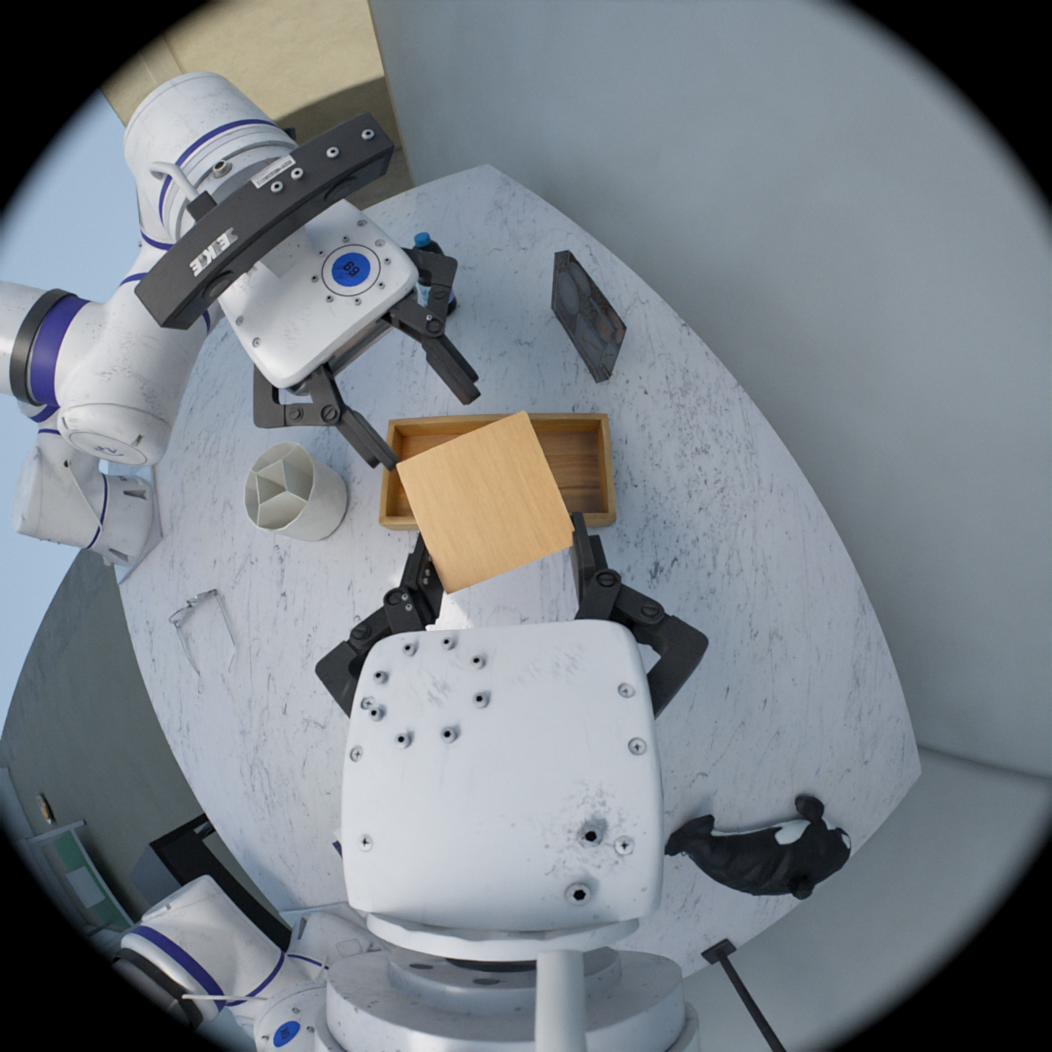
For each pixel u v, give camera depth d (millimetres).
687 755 436
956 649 412
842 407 514
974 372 236
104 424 126
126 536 440
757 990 257
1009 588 267
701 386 553
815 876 292
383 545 500
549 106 530
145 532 481
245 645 466
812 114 197
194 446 539
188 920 144
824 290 409
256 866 371
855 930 250
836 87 133
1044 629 187
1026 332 127
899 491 470
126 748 1138
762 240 446
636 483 517
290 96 1145
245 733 434
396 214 661
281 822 401
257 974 143
